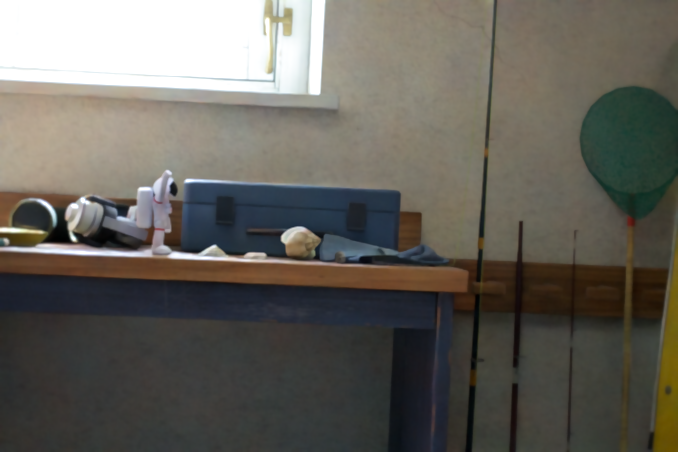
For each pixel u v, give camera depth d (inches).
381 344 100.35
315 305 83.07
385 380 100.41
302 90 109.51
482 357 100.92
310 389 100.01
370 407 100.36
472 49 100.54
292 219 88.22
